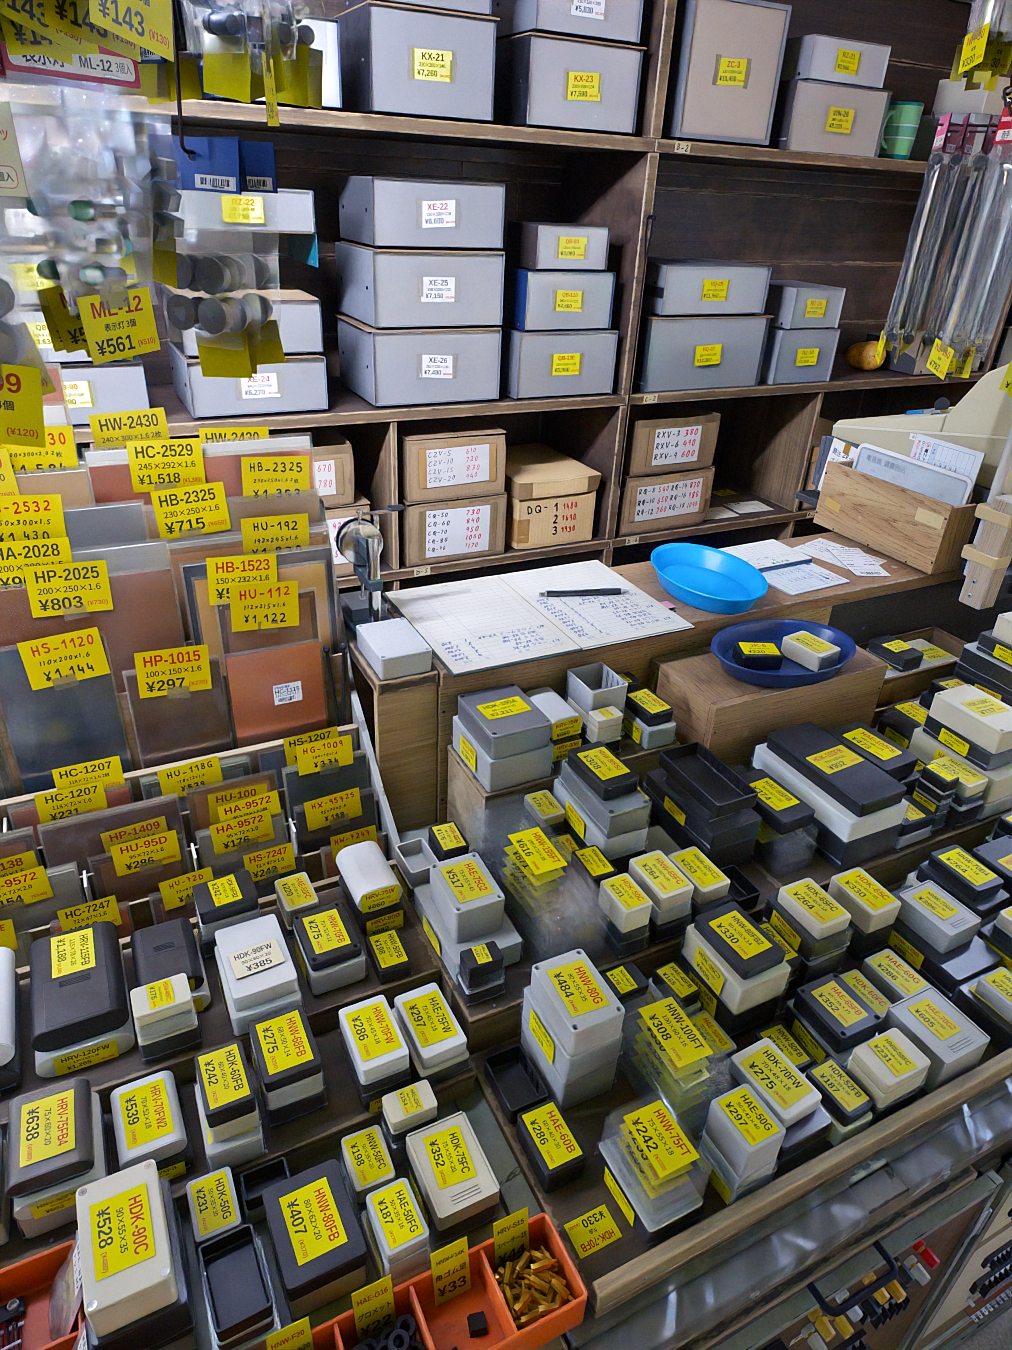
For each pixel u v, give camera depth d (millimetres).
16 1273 639
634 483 1962
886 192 2284
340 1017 781
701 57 1577
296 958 872
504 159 1790
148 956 814
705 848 981
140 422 942
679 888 894
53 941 810
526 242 1636
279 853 991
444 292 1569
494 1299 648
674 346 1847
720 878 930
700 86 1601
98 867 930
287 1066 728
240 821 979
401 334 1575
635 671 1190
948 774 1068
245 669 1009
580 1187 732
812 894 926
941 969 924
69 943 810
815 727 1121
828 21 1987
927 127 2009
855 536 1500
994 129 1019
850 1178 762
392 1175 708
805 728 1118
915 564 1400
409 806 1123
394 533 1740
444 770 1116
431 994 828
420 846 980
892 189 2288
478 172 1797
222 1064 720
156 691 967
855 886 962
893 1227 779
